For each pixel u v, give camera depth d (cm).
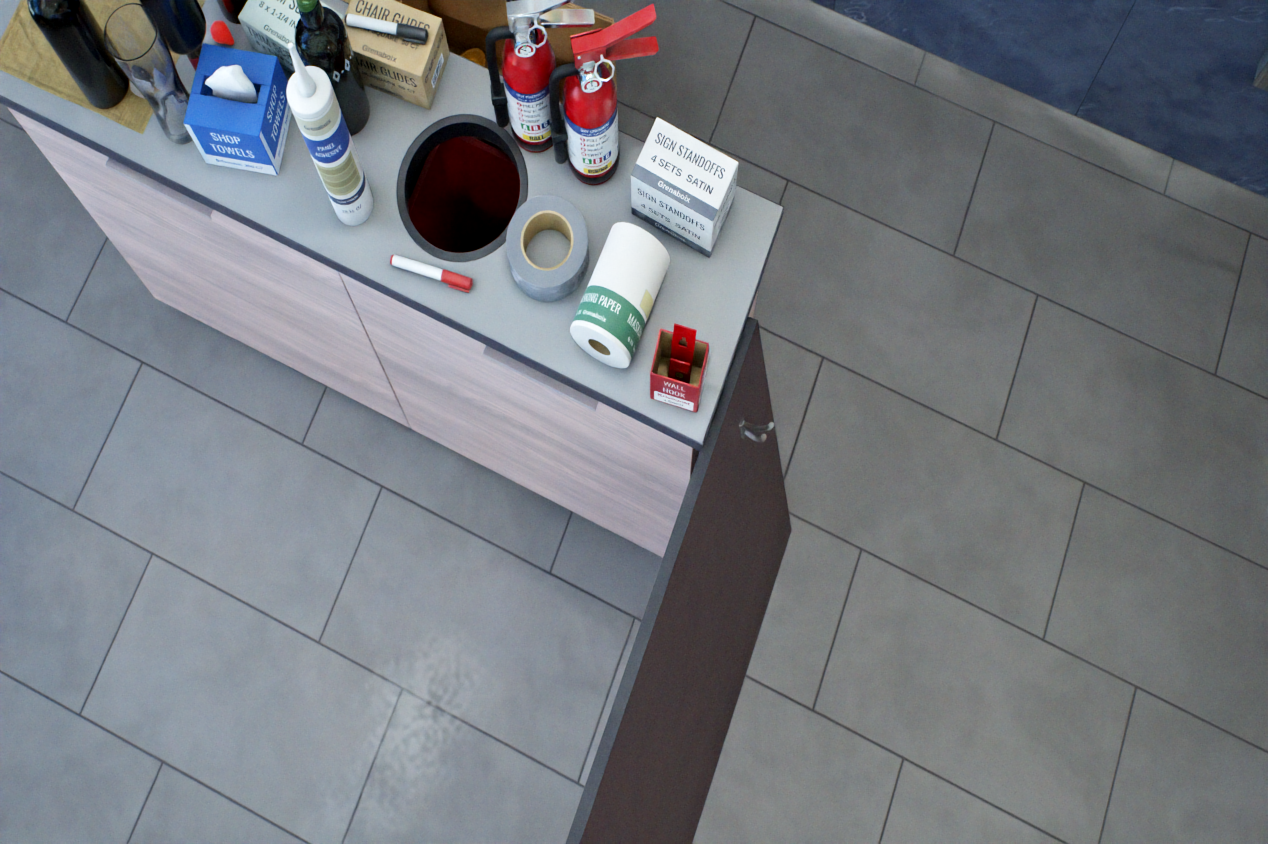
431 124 205.4
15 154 300.3
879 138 299.0
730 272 198.3
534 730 264.8
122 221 244.7
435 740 264.5
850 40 305.8
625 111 301.6
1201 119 282.7
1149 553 273.0
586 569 273.4
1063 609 270.1
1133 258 290.5
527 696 266.6
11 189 298.0
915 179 296.2
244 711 266.5
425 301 197.6
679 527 189.2
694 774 242.3
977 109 300.6
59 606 272.7
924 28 298.6
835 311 288.0
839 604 270.9
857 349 285.6
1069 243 291.6
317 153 182.7
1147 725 263.8
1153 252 290.8
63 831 260.8
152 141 205.2
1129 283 288.9
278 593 272.8
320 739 264.8
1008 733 263.7
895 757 262.6
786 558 273.6
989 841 258.2
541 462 249.5
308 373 276.3
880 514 275.8
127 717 266.5
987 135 298.9
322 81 175.0
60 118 206.5
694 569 200.3
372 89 207.3
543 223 198.7
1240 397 281.7
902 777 261.6
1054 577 271.9
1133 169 296.2
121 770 263.7
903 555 273.5
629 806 199.7
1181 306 287.4
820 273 290.4
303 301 233.5
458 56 208.7
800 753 263.0
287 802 261.7
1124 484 277.0
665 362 194.3
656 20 307.8
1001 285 289.2
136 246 255.0
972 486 277.2
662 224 198.2
